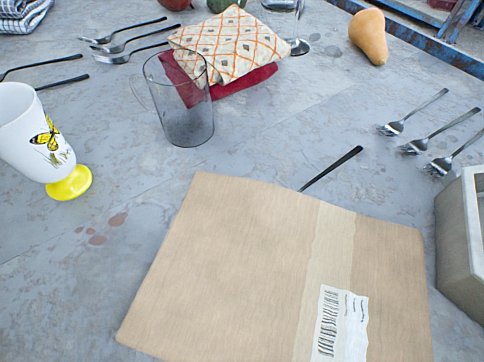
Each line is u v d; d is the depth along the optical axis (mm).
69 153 310
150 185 357
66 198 338
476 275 226
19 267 297
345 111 436
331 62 515
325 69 502
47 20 618
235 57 411
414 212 332
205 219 313
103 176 366
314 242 295
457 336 256
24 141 255
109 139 405
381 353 246
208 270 286
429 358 243
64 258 302
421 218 327
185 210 324
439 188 351
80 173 351
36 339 257
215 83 432
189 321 260
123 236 316
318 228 303
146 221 327
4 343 256
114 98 459
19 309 272
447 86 471
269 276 279
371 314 264
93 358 248
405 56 524
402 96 456
